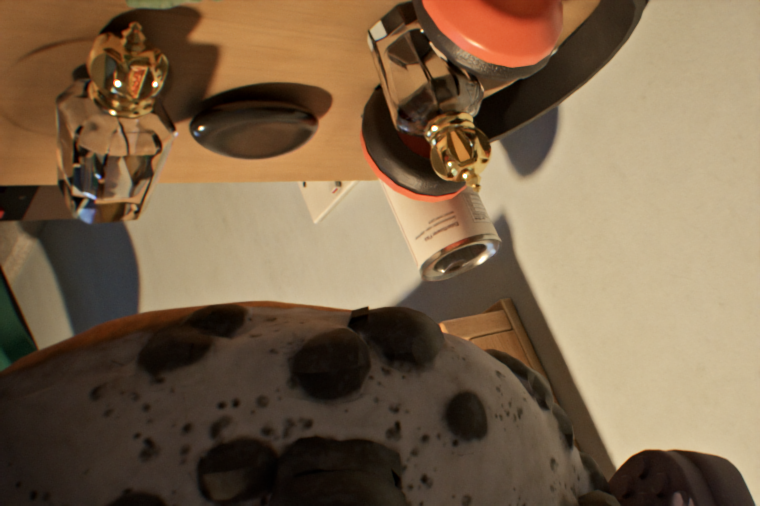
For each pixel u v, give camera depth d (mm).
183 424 70
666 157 634
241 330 77
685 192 627
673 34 619
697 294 630
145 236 1193
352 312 80
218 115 512
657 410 665
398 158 565
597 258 686
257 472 68
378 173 579
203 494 67
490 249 662
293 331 75
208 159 581
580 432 719
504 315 733
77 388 72
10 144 478
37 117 467
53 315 1445
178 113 519
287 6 472
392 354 77
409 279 839
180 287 1144
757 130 585
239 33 476
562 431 94
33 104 456
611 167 668
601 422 703
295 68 529
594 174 679
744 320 608
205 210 1079
